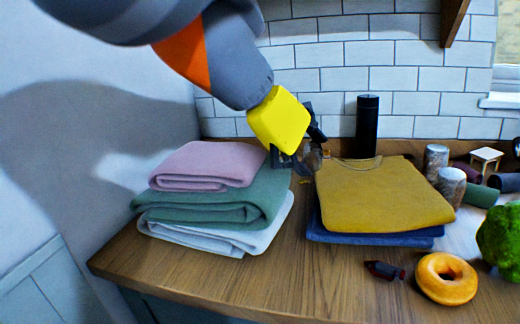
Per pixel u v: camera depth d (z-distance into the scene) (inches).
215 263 18.71
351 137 33.15
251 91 14.98
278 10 29.06
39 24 14.82
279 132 17.06
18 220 14.13
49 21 15.54
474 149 28.52
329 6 27.40
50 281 15.84
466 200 21.22
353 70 29.63
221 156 20.62
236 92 14.87
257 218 18.79
